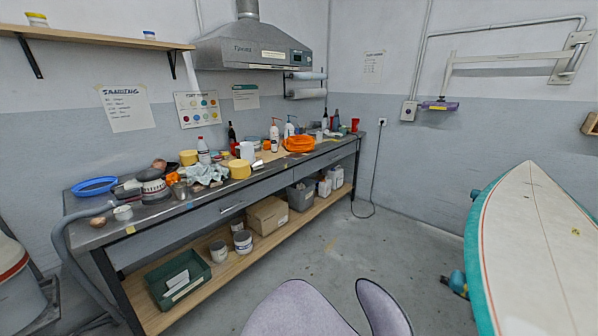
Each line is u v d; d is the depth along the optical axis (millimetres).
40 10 896
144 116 1258
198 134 1527
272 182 1425
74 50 992
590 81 1287
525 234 840
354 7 2053
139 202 972
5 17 840
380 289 777
